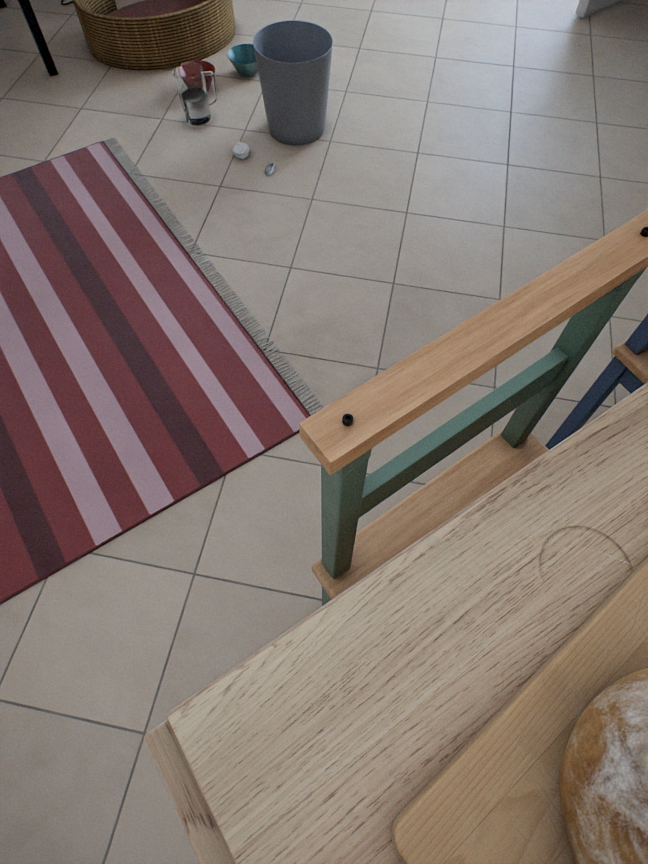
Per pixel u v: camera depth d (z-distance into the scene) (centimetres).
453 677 40.5
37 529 122.5
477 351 43.5
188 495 126.9
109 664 109.7
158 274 159.9
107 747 102.8
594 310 57.4
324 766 37.7
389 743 38.4
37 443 132.9
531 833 34.2
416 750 38.2
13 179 179.4
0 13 231.1
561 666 38.9
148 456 131.5
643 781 29.2
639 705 32.1
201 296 156.0
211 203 175.6
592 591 43.6
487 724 38.1
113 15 217.3
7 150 187.4
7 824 97.0
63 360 144.8
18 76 208.8
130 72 210.9
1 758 101.8
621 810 29.4
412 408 40.9
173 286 157.7
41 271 160.0
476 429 62.5
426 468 61.8
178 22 201.2
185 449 132.5
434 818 34.5
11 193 176.1
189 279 159.1
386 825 36.1
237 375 143.1
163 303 154.6
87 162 184.0
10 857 94.7
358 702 39.6
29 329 149.6
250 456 131.8
